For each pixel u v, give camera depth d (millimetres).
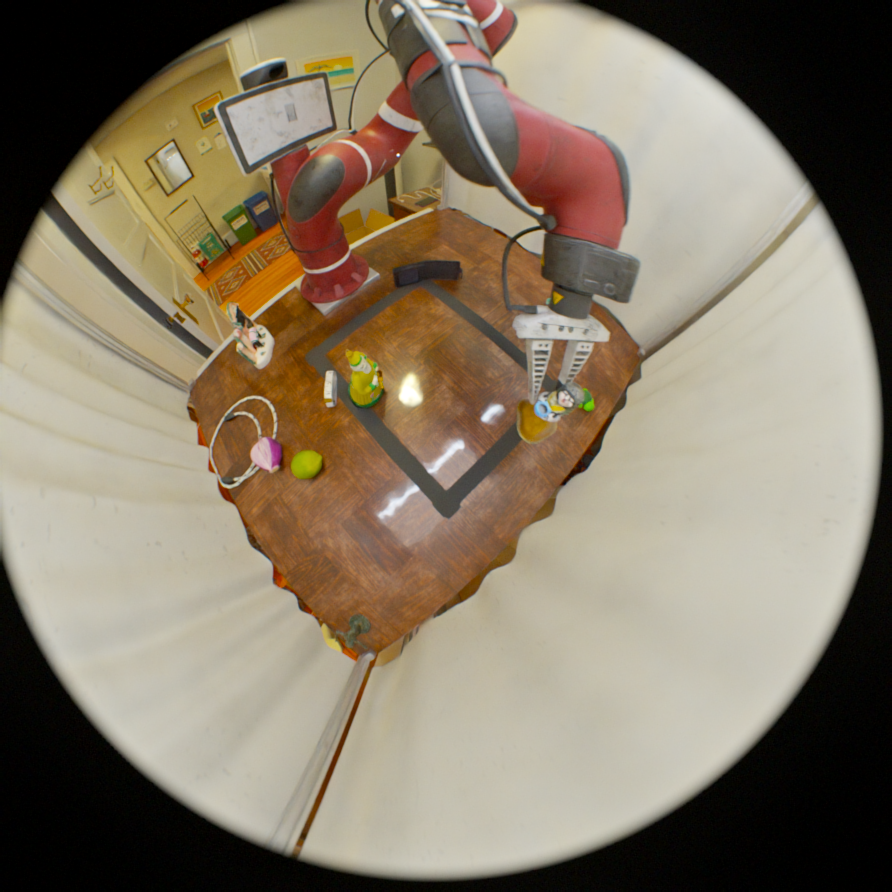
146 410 329
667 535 173
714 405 209
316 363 555
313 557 448
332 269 518
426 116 86
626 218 138
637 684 73
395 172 1111
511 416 529
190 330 639
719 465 145
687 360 333
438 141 103
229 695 121
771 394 102
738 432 145
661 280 408
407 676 280
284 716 160
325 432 514
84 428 135
